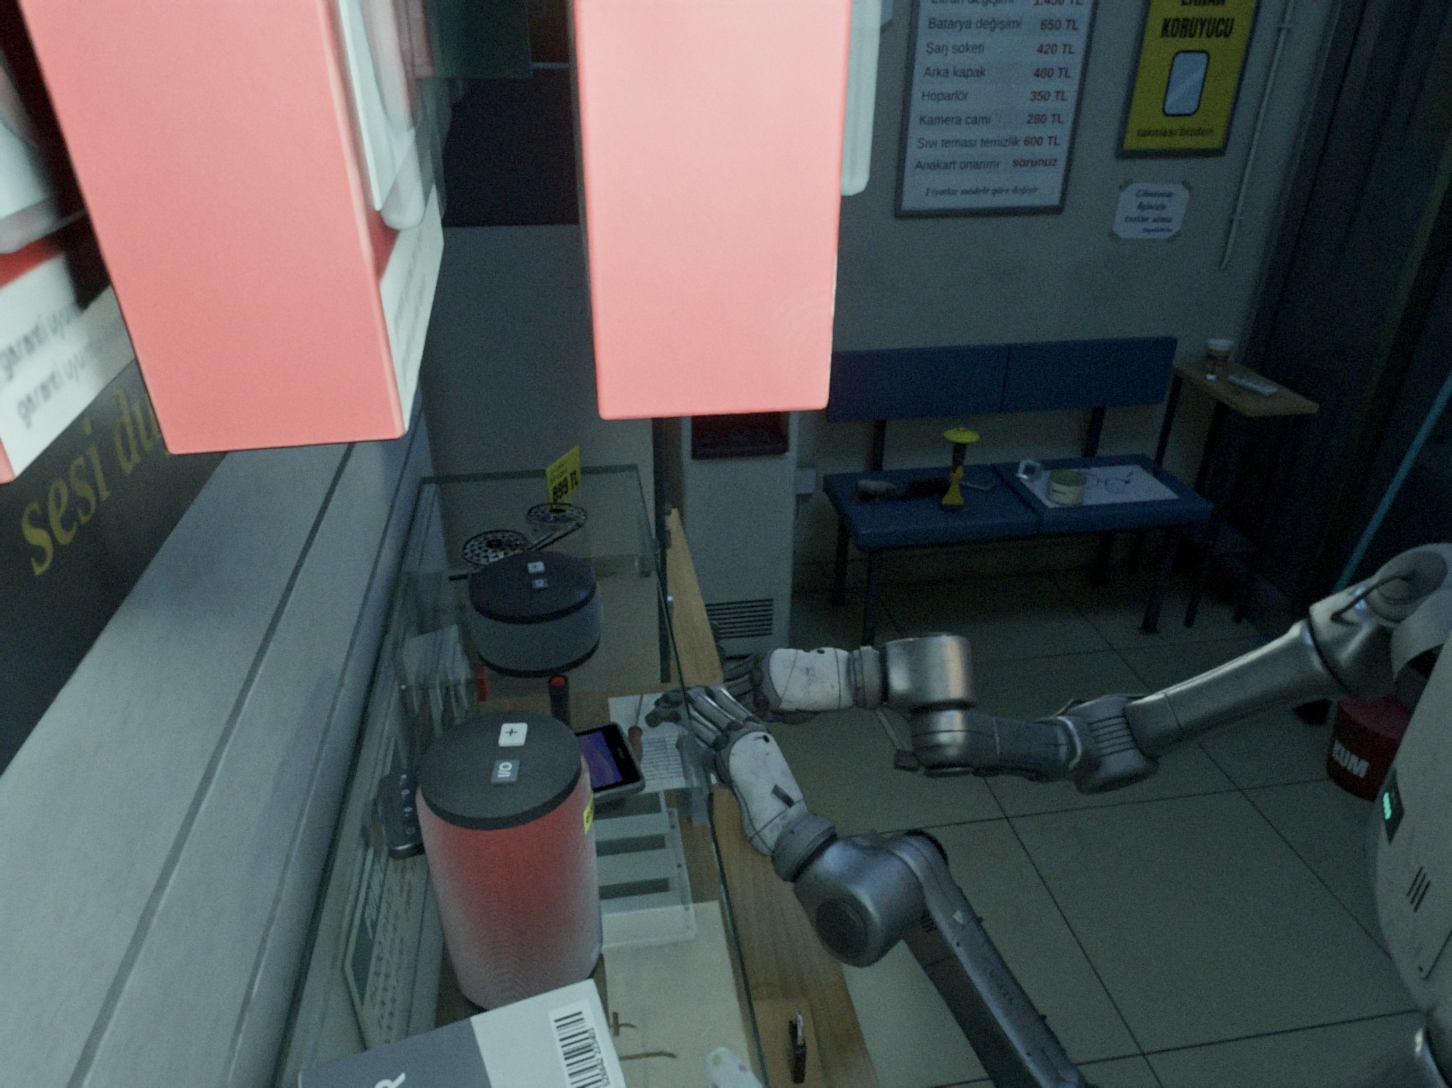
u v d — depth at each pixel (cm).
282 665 50.0
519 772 40.6
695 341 9.6
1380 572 100.5
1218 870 214.7
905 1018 182.9
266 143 8.7
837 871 81.3
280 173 8.8
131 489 33.4
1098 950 196.3
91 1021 29.2
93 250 11.6
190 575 39.1
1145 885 210.9
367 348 9.8
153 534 34.8
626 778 58.4
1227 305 292.2
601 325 9.4
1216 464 315.2
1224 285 288.8
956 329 281.9
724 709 91.5
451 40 30.5
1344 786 236.2
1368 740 226.2
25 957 26.2
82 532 29.9
